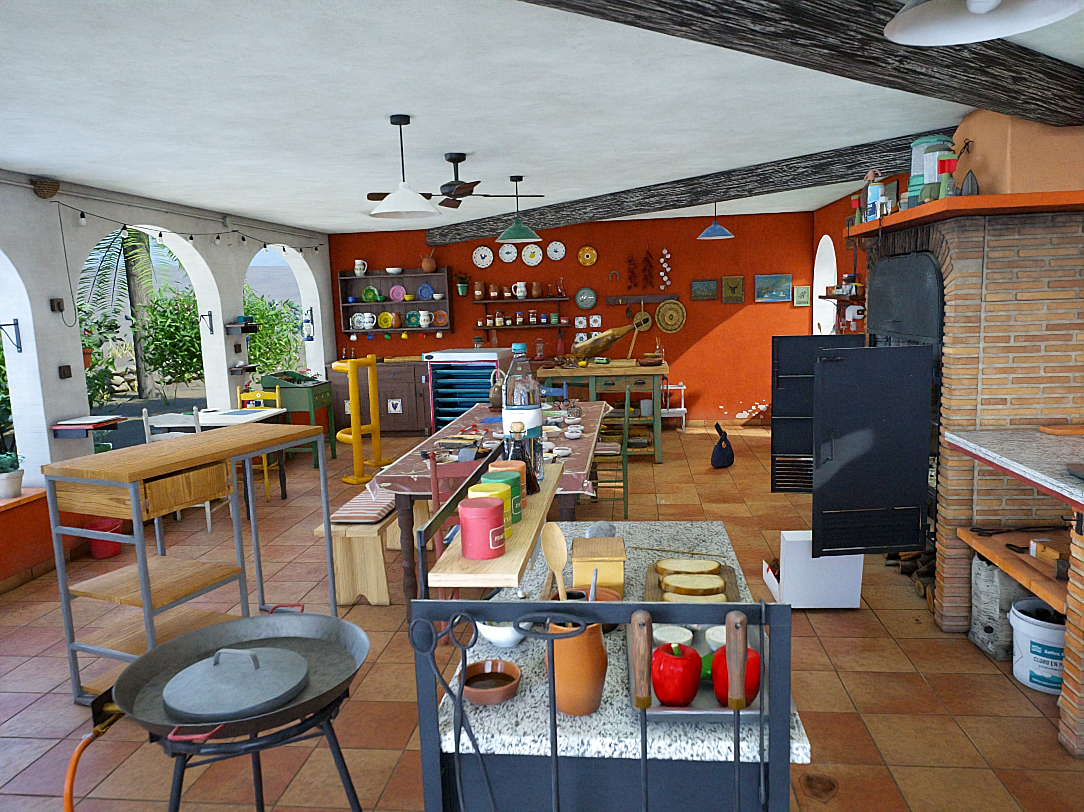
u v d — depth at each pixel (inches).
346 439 274.79
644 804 44.11
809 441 183.49
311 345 358.83
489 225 317.96
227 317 274.42
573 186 238.65
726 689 47.74
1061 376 130.23
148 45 98.68
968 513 135.04
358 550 159.11
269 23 92.58
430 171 201.71
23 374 187.78
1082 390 130.09
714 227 277.52
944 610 137.98
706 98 136.06
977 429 133.03
